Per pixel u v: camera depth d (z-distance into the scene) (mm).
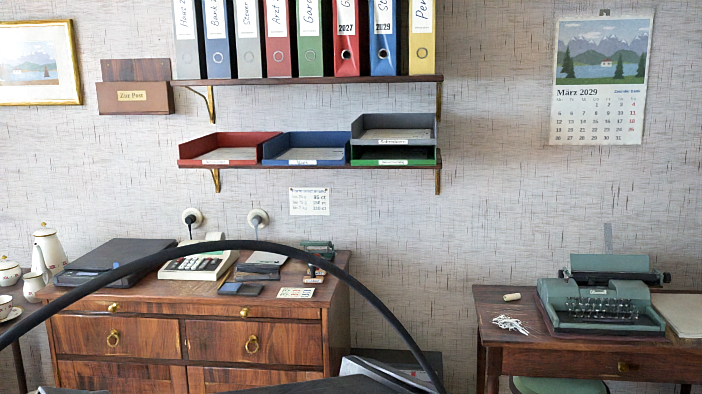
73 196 2276
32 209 2312
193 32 1766
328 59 1835
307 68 1748
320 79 1739
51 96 2175
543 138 1997
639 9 1864
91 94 2167
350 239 2173
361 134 1942
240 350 1792
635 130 1950
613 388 2180
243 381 1817
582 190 2022
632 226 2029
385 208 2127
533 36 1924
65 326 1852
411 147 2050
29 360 2486
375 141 1713
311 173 2131
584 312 1808
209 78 1793
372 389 396
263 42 1786
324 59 1764
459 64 1975
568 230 2061
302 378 1788
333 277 1891
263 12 1784
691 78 1893
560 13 1897
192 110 2132
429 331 2220
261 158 1836
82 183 2258
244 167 1834
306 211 2167
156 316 1804
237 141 2128
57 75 2152
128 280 1827
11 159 2272
